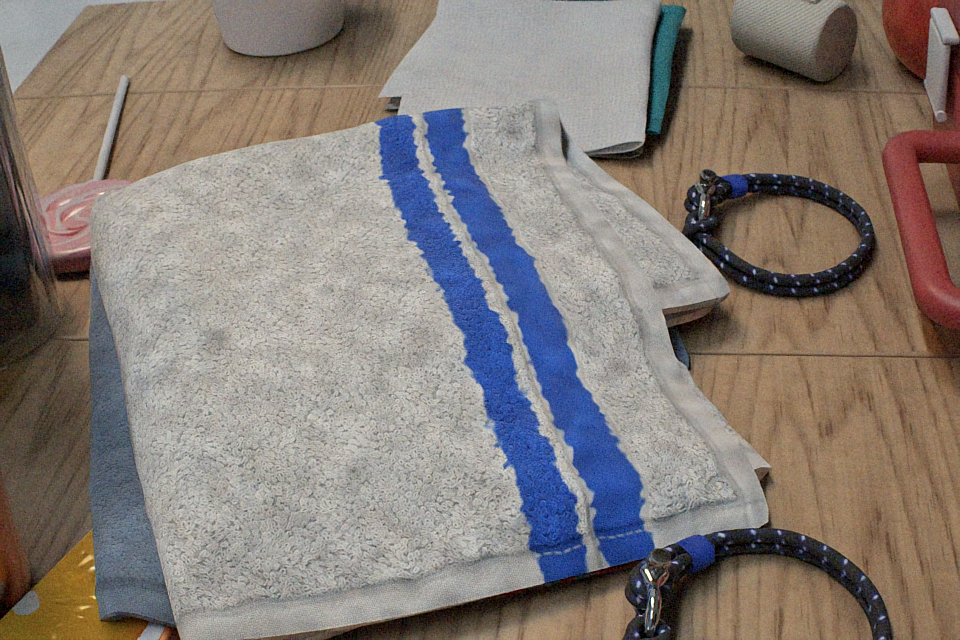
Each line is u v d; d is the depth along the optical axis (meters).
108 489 0.405
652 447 0.407
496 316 0.433
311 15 0.677
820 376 0.459
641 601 0.373
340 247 0.464
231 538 0.374
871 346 0.470
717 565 0.394
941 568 0.384
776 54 0.626
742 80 0.635
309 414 0.405
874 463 0.423
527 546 0.385
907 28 0.603
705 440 0.415
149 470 0.396
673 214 0.545
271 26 0.674
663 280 0.471
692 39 0.673
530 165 0.519
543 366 0.426
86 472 0.445
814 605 0.378
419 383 0.415
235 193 0.484
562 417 0.413
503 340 0.428
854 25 0.624
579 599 0.388
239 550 0.373
